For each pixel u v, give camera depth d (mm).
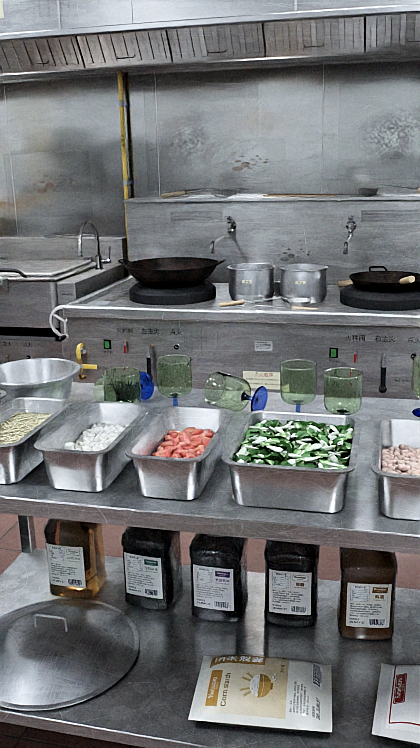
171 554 2101
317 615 2055
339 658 1898
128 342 3582
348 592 1929
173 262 4059
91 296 3817
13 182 4653
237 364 3480
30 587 2254
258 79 4123
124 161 4372
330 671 1805
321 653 1919
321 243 4147
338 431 1638
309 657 1905
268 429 1633
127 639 1964
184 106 4264
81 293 3931
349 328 3303
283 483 1406
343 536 1357
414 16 3598
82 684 1791
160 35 3915
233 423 1908
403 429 1619
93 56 4093
